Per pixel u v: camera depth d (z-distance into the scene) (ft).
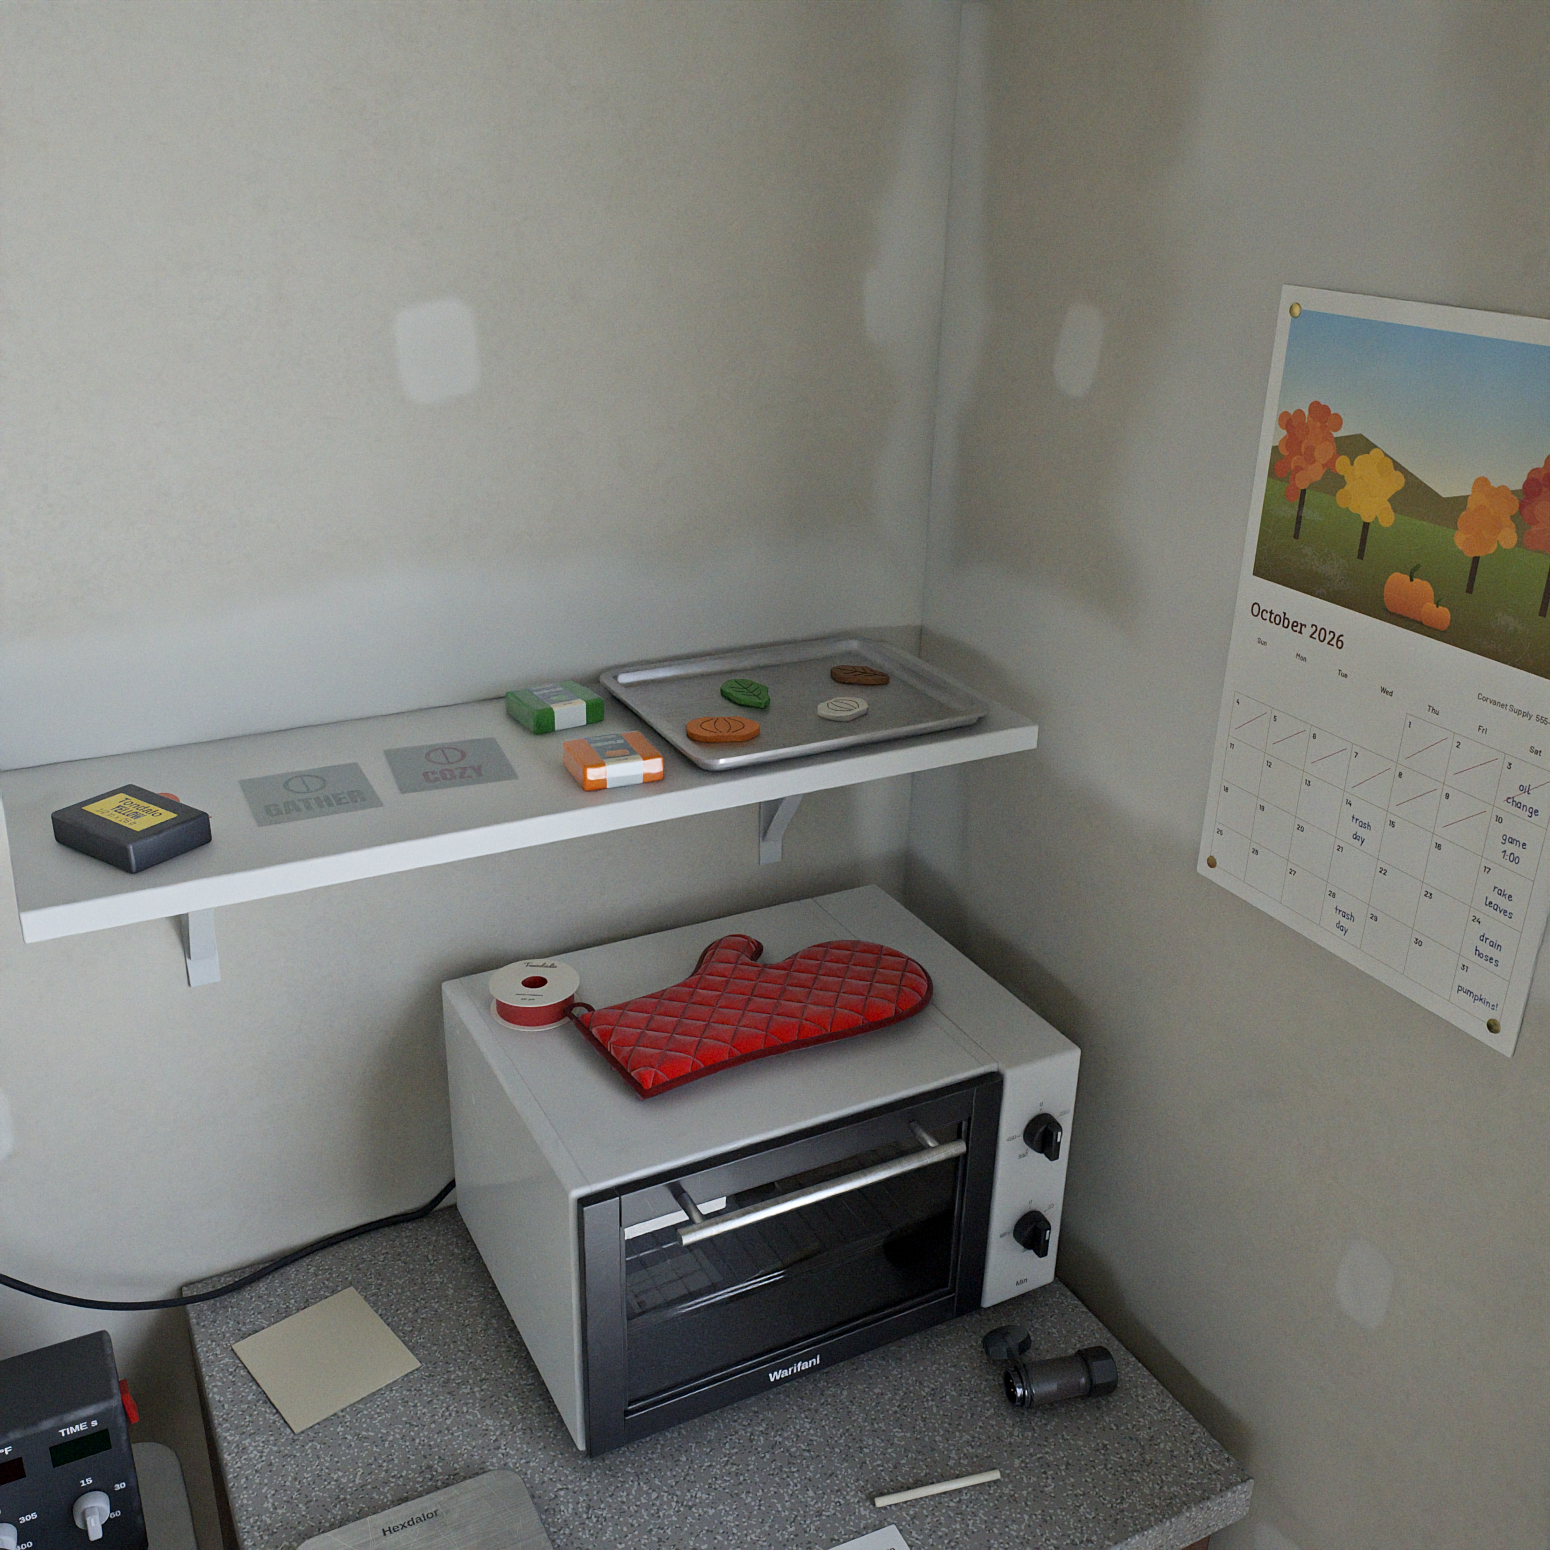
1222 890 3.756
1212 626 3.635
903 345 4.388
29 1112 3.984
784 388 4.260
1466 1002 3.141
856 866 5.008
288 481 3.720
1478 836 3.048
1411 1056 3.310
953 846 4.825
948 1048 4.054
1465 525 2.958
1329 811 3.388
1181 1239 4.125
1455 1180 3.258
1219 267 3.429
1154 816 3.936
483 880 4.371
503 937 4.471
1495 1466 3.288
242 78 3.365
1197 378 3.546
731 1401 3.909
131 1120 4.127
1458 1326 3.316
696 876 4.719
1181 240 3.520
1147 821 3.964
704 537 4.310
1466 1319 3.293
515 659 4.170
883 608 4.687
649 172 3.864
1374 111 3.001
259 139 3.423
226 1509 4.056
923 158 4.207
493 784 3.637
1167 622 3.773
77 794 3.527
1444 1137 3.265
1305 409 3.262
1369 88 3.003
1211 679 3.668
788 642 4.568
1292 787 3.475
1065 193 3.851
